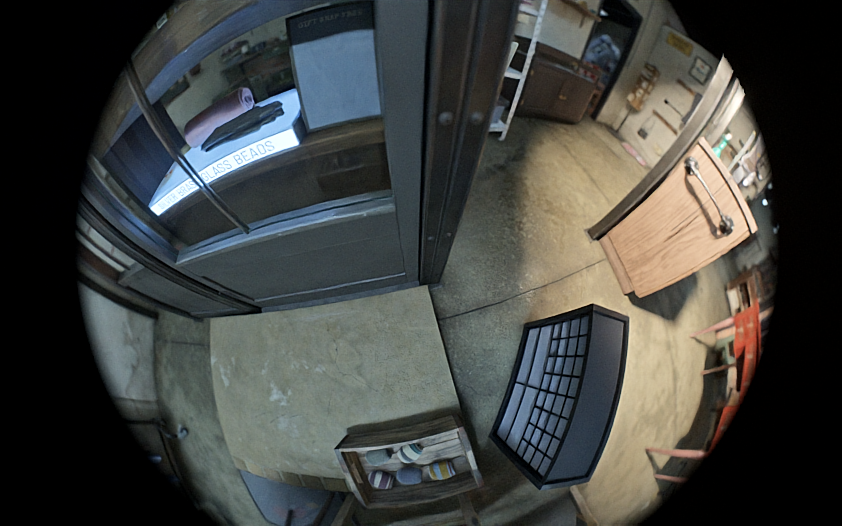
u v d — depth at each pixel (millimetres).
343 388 543
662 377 502
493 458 459
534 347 667
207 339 560
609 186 1254
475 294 792
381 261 536
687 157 296
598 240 960
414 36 116
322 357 588
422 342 643
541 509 255
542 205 1053
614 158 1558
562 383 384
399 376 581
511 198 1058
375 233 392
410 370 594
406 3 85
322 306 677
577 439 234
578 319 453
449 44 122
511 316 750
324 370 566
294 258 406
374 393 546
